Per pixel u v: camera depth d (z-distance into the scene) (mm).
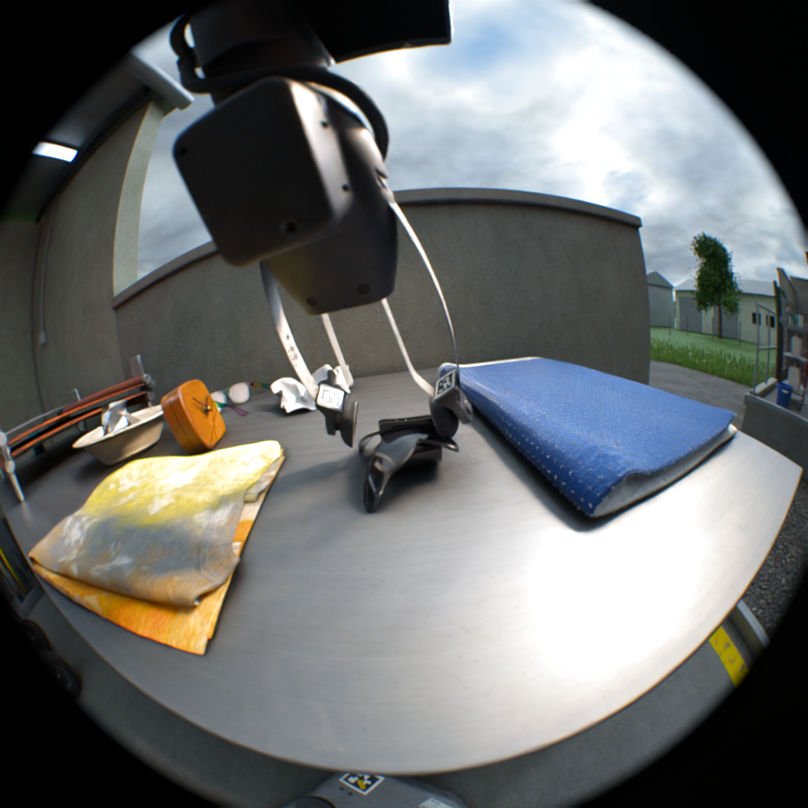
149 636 57
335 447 279
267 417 434
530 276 656
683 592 50
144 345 674
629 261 626
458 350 713
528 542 120
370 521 159
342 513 170
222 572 106
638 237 596
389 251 102
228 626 81
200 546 125
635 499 116
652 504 110
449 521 149
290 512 174
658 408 188
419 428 208
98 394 550
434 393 188
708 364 3941
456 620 86
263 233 61
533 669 55
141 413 413
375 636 83
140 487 194
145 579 78
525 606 84
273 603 99
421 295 672
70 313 590
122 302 610
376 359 716
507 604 88
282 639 79
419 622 88
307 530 154
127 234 601
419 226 619
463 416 192
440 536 138
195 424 289
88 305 598
